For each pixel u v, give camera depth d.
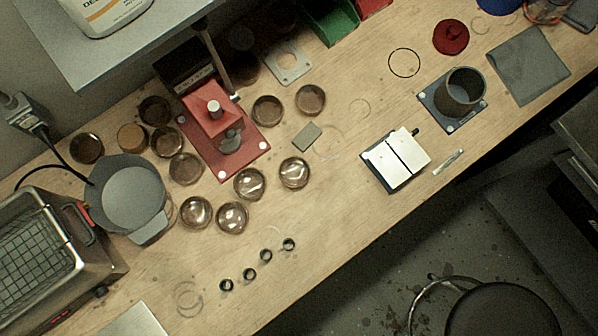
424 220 2.108
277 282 1.166
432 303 2.040
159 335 1.133
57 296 0.933
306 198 1.207
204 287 1.161
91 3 0.600
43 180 1.204
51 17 0.685
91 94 1.161
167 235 1.183
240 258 1.176
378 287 2.049
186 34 1.209
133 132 1.191
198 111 1.001
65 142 1.224
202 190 1.206
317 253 1.181
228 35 1.288
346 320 2.020
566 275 1.875
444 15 1.311
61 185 1.202
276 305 1.156
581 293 1.862
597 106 1.247
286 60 1.277
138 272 1.165
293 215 1.198
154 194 1.198
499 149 2.176
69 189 1.201
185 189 1.206
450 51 1.256
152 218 1.115
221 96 1.008
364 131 1.244
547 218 1.917
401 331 2.016
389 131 1.245
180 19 0.688
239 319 1.148
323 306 2.030
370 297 2.040
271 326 2.010
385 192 1.214
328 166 1.224
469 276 2.065
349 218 1.199
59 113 1.142
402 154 1.165
